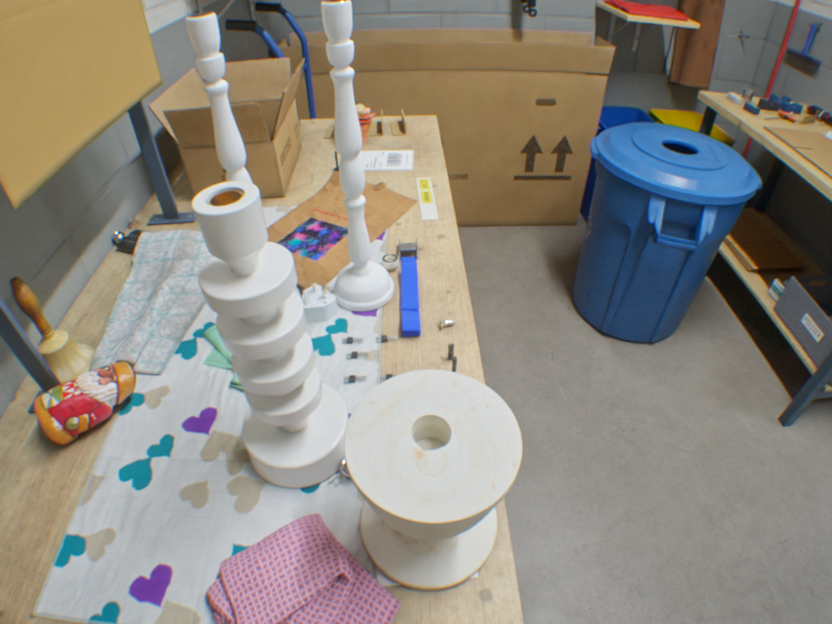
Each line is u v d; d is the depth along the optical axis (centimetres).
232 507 46.9
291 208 91.2
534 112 209.5
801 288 154.2
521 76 198.2
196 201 31.6
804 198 201.6
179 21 105.9
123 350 59.7
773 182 214.5
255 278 35.3
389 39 209.3
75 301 71.4
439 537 34.2
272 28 191.2
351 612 38.1
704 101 187.7
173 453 51.4
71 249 71.2
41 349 55.9
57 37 43.7
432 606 40.2
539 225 251.8
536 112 209.5
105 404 52.3
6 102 37.5
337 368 61.1
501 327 194.9
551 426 159.2
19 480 47.6
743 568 119.8
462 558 42.1
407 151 110.3
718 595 115.0
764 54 215.6
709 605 113.3
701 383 171.5
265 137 85.2
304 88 197.8
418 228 85.6
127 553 42.5
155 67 66.4
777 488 137.6
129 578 40.7
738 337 189.4
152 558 42.4
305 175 101.9
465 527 33.4
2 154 37.7
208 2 122.4
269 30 186.8
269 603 36.7
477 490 32.2
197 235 82.7
